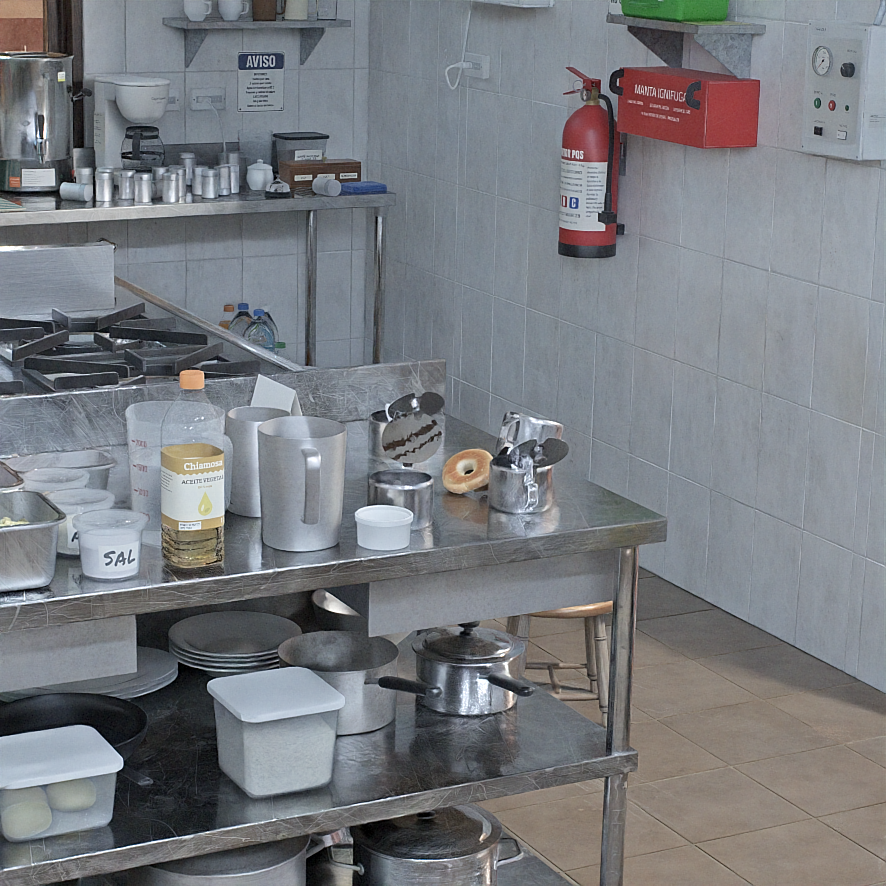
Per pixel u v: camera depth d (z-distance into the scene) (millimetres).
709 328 5713
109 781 3326
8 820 3100
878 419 5132
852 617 5291
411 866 3459
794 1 5261
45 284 4813
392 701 3577
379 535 3176
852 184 5134
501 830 3561
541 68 6346
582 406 6322
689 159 5720
